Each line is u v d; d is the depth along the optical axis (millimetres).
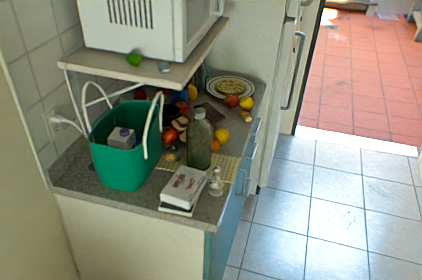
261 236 2240
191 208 1181
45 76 1129
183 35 1113
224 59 1933
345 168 2777
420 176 2722
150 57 1184
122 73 1126
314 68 4122
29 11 1019
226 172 1344
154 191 1257
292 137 3067
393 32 5072
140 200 1222
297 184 2617
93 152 1133
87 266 1530
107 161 1143
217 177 1205
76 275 1585
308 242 2220
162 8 1072
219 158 1405
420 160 2786
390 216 2414
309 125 3218
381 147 2995
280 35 1779
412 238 2281
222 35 1858
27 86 1065
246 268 2061
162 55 1164
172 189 1197
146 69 1149
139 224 1256
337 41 4767
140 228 1268
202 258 1273
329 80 3904
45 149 1198
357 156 2897
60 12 1140
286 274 2043
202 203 1221
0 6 925
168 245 1283
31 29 1038
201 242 1220
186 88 1669
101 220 1304
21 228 1173
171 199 1176
